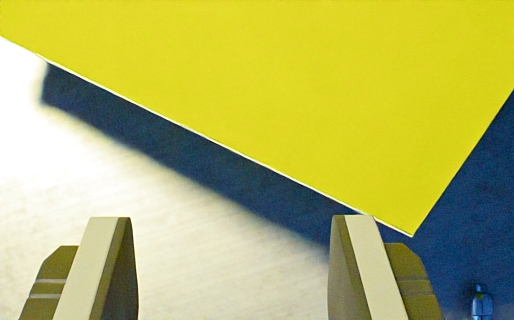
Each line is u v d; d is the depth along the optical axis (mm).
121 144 374
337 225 117
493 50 200
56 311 94
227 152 375
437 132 232
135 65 271
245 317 365
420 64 215
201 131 284
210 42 246
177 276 367
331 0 211
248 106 261
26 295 362
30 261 364
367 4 207
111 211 369
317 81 238
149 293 365
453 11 196
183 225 370
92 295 98
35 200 368
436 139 234
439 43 206
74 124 374
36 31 281
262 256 369
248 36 236
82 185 370
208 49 248
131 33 259
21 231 366
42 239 366
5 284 362
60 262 112
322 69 233
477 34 198
